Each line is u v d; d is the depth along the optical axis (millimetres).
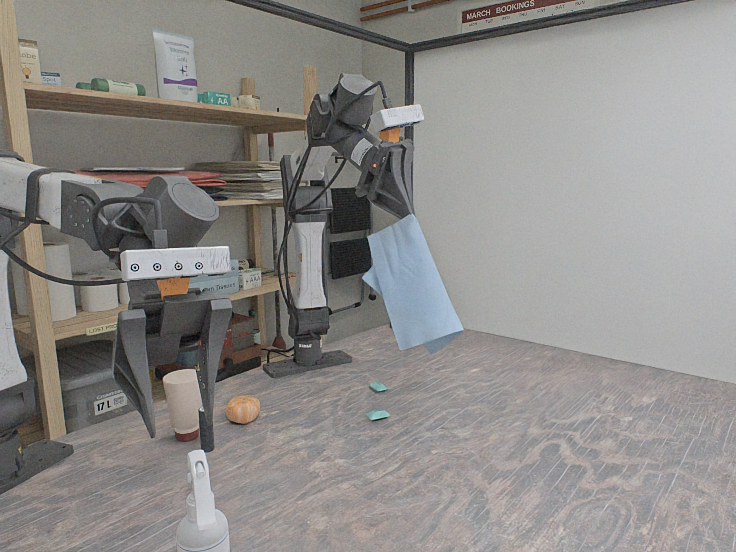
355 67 2939
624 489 731
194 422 861
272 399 1031
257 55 2412
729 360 1096
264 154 2507
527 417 949
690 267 1117
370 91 799
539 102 1271
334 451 836
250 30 2367
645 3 1083
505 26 1278
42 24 1730
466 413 966
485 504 699
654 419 938
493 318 1437
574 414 959
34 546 624
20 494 727
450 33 2613
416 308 810
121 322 456
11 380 717
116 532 648
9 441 737
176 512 686
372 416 935
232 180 2060
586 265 1256
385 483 748
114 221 524
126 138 1987
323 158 1015
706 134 1065
